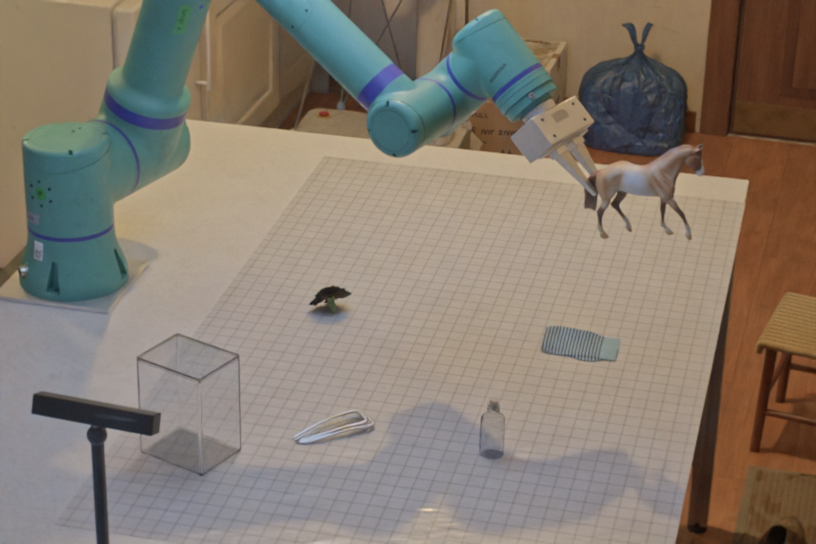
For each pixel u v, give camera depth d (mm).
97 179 3525
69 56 5254
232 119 6050
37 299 3580
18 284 3634
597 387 3349
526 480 3073
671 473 3102
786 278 5745
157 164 3677
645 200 4072
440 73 3258
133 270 3698
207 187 4081
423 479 3069
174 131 3656
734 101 6698
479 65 3206
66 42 5238
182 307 3584
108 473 3063
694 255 3836
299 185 4102
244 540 2904
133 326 3512
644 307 3627
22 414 3222
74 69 5267
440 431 3203
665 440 3194
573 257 3814
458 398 3303
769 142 6706
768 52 6593
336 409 3260
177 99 3628
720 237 3915
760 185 6366
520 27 6778
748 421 4985
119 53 5213
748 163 6532
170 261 3757
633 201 4066
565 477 3084
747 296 5631
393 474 3080
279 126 6732
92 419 2519
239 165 4191
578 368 3408
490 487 3052
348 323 3541
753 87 6657
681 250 3855
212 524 2940
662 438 3200
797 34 6538
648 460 3136
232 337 3481
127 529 2923
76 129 3574
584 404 3295
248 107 6199
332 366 3394
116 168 3572
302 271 3730
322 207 4001
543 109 3200
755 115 6696
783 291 5666
